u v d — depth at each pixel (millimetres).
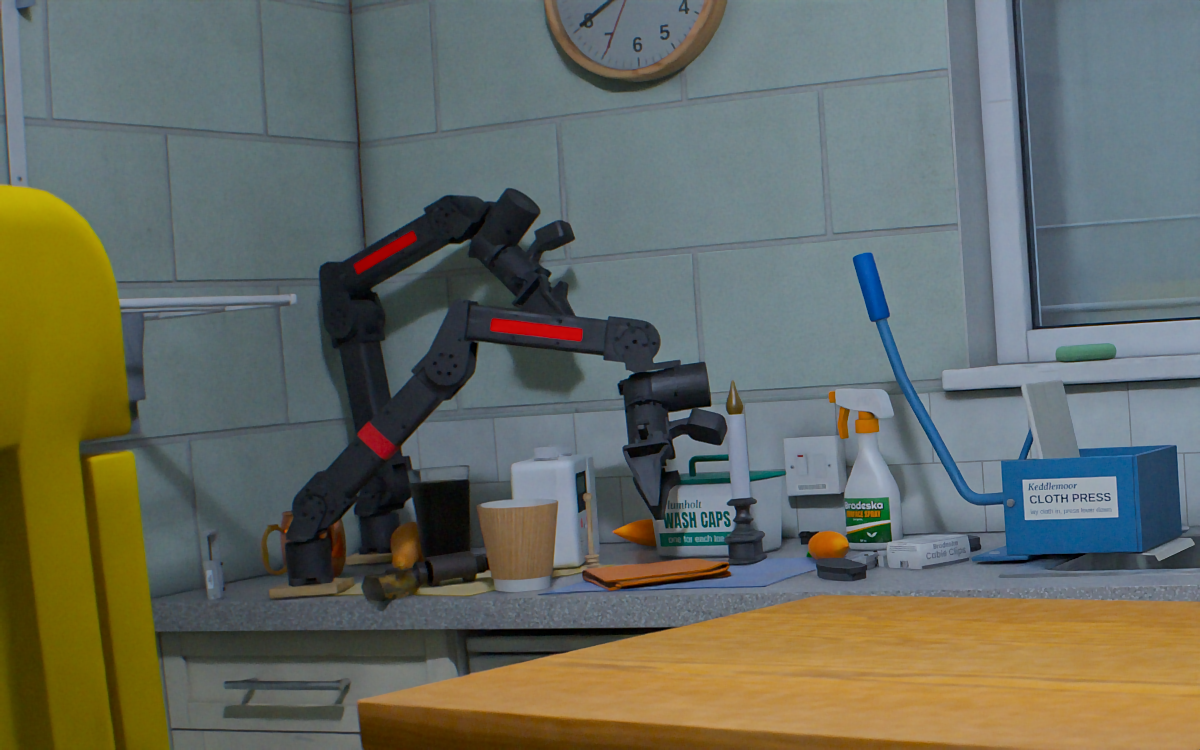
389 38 3179
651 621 2442
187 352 2838
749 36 2985
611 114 3073
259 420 2988
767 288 3024
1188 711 1111
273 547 3014
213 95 2888
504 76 3121
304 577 2653
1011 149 3002
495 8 3112
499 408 3197
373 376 3044
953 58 2906
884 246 2959
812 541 2654
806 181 2985
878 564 2594
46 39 2569
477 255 2958
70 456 967
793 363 3026
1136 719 1098
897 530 2793
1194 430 2843
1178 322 2957
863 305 2980
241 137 2952
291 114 3059
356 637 2631
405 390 2654
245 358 2959
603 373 3128
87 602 977
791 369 3028
